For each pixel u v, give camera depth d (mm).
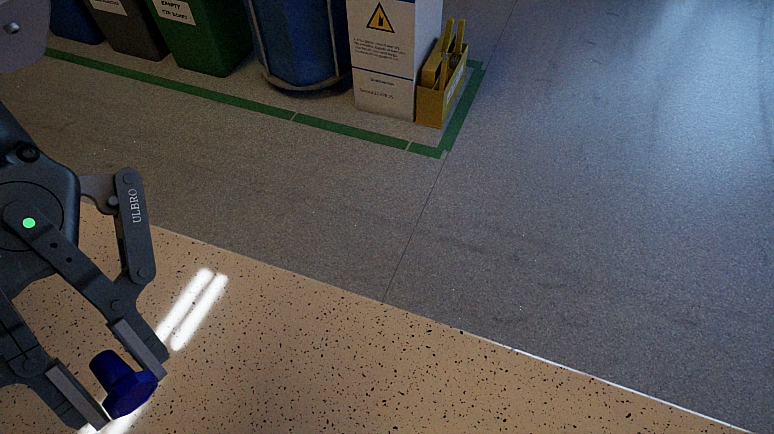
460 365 375
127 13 1971
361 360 379
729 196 1619
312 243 1548
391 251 1522
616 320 1367
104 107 1968
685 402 1234
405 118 1869
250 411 358
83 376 378
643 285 1430
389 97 1821
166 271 432
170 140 1846
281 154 1789
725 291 1414
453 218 1593
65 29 2207
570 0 2356
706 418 349
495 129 1840
